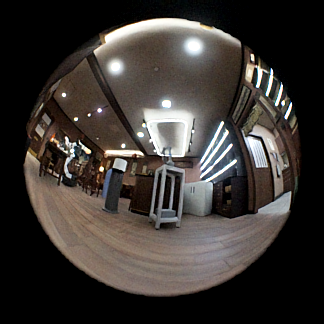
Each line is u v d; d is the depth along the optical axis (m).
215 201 1.839
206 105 1.996
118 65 1.059
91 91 1.592
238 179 1.302
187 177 4.458
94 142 4.617
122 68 1.178
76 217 0.406
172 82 1.581
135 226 0.819
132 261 0.212
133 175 4.923
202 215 1.584
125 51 0.733
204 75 1.228
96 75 1.079
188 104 2.107
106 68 1.052
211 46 0.430
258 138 1.570
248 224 0.491
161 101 2.143
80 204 0.777
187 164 4.770
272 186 0.874
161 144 4.175
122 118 2.663
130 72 1.323
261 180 1.114
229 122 1.952
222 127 2.248
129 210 1.589
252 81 0.424
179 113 2.456
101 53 0.538
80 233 0.240
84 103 1.945
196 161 4.763
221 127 2.260
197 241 0.513
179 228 0.919
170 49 0.770
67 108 1.842
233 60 0.505
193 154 4.656
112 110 2.457
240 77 0.809
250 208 0.902
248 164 1.274
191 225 1.031
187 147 4.121
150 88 1.783
